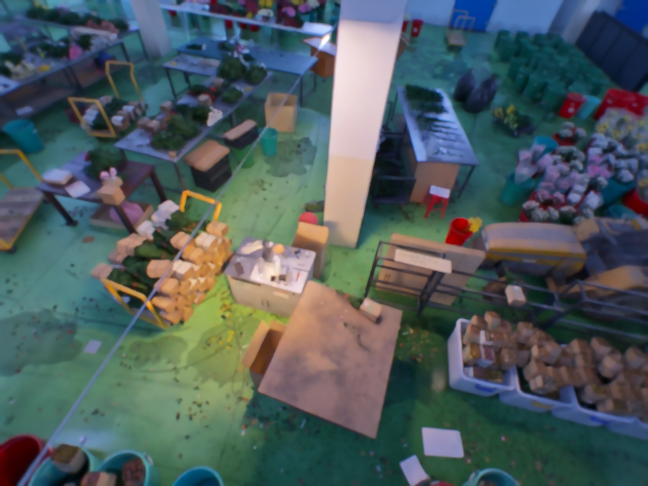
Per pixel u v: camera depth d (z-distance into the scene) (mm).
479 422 3363
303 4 11091
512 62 9376
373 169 5715
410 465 3071
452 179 5356
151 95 7585
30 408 3197
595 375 3095
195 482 2771
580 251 3717
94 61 7603
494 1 11948
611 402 2932
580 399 3129
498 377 3138
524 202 5805
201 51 7519
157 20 8656
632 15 12323
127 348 3646
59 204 4504
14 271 4217
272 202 5397
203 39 8042
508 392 3348
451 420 3359
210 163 5072
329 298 3360
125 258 3438
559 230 3871
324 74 8418
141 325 3836
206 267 3771
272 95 6847
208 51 7545
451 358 3657
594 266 4011
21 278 4155
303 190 5650
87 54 6964
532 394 3142
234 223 5026
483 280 4589
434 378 3635
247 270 3531
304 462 3042
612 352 3269
